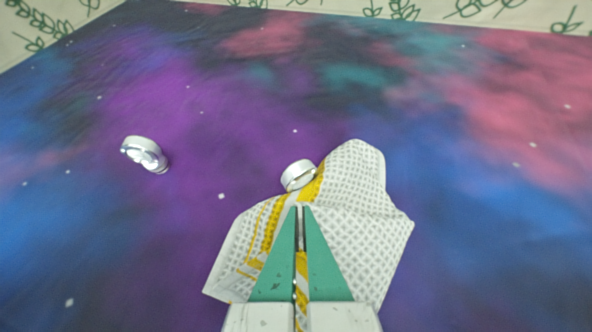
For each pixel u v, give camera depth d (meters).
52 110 0.333
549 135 0.253
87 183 0.253
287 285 0.080
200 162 0.261
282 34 0.423
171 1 0.549
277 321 0.064
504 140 0.253
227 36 0.431
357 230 0.157
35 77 0.388
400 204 0.217
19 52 0.418
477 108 0.284
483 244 0.192
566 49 0.343
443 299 0.172
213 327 0.170
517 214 0.205
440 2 0.387
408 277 0.181
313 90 0.323
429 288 0.176
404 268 0.185
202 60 0.387
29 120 0.323
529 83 0.305
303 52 0.383
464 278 0.179
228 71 0.363
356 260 0.158
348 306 0.067
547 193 0.215
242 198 0.231
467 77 0.319
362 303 0.067
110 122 0.310
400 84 0.319
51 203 0.241
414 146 0.256
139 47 0.427
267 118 0.296
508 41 0.365
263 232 0.197
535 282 0.174
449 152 0.248
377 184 0.216
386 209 0.208
